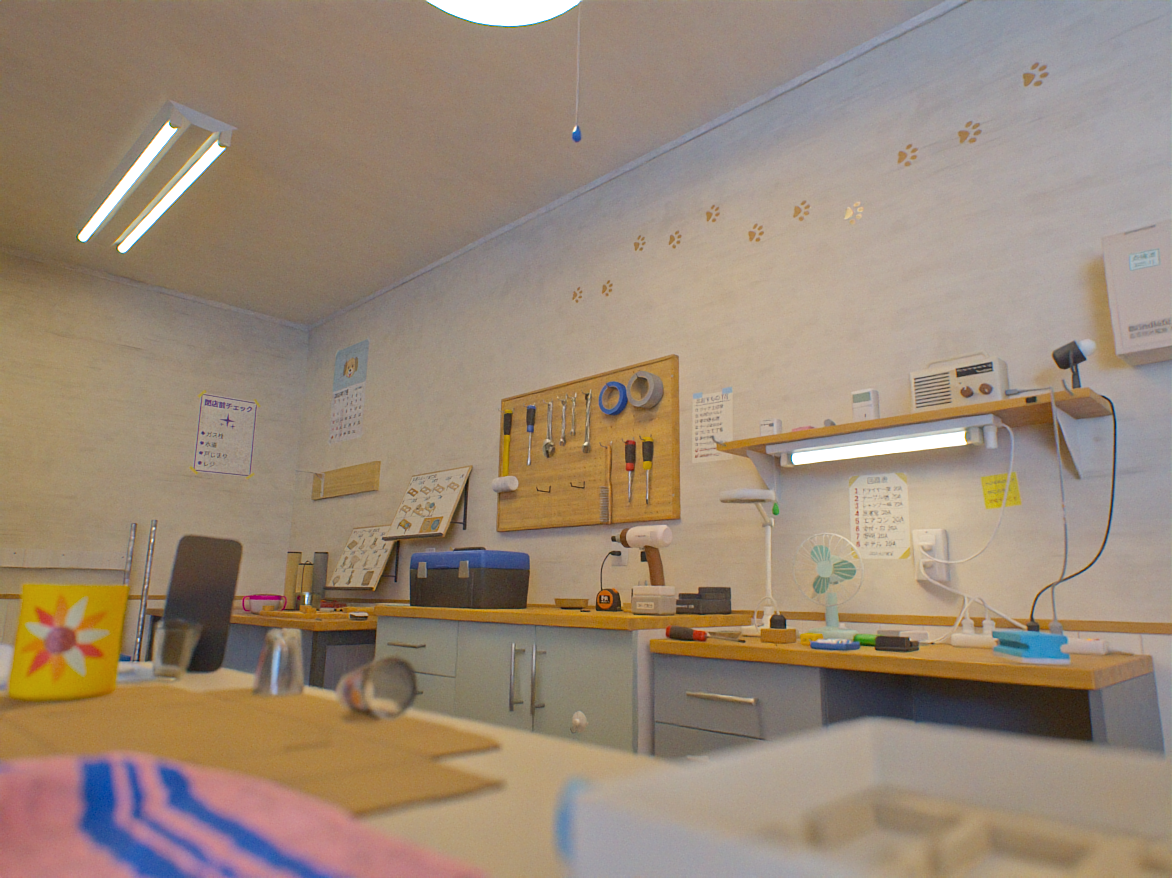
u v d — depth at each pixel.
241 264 3.652
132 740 0.507
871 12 2.021
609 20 2.062
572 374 2.793
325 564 3.717
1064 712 1.536
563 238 2.953
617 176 2.778
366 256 3.545
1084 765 0.298
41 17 2.081
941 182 1.920
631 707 1.723
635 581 2.426
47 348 3.559
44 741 0.501
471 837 0.327
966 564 1.738
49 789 0.310
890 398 1.926
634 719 1.721
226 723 0.575
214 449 4.025
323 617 2.690
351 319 4.133
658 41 2.138
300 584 3.548
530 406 2.853
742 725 1.574
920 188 1.957
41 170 2.849
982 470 1.746
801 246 2.183
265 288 3.941
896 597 1.838
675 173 2.582
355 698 0.605
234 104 2.444
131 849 0.293
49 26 2.114
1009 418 1.627
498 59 2.220
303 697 0.718
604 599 2.258
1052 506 1.635
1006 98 1.839
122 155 2.742
